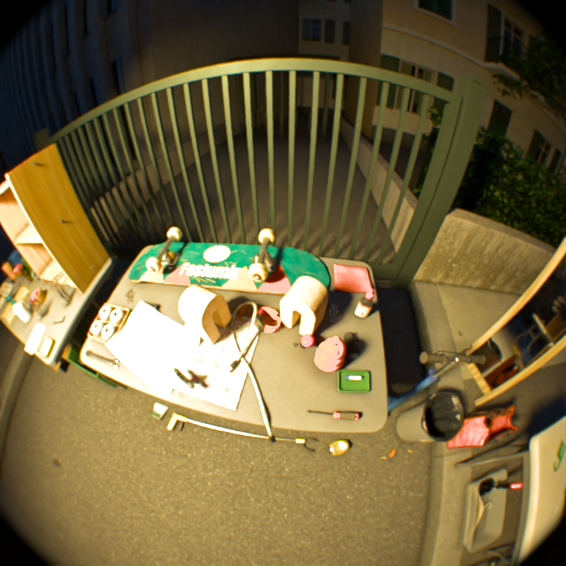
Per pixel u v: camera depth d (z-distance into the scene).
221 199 1.339
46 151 0.369
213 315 0.586
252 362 0.553
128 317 0.622
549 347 0.476
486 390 0.814
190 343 0.579
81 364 1.098
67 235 0.584
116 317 0.588
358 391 0.483
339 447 0.909
